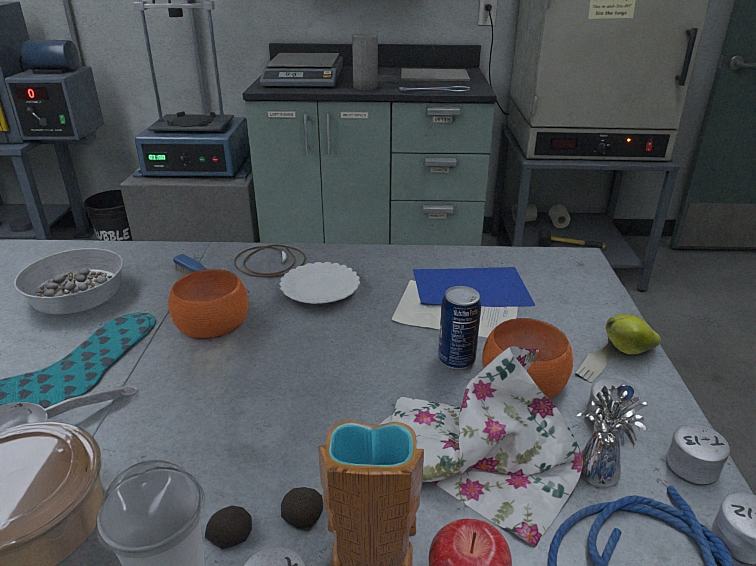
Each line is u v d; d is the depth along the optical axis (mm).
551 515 680
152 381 889
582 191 3187
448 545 574
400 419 800
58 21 2810
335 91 2386
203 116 2851
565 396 864
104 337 976
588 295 1109
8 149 2636
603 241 2929
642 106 2388
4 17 2542
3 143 2704
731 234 3096
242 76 2925
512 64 2865
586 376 898
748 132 2821
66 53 2585
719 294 2764
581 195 3199
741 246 3130
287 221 2657
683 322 2560
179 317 963
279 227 2673
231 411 834
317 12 2768
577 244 2899
